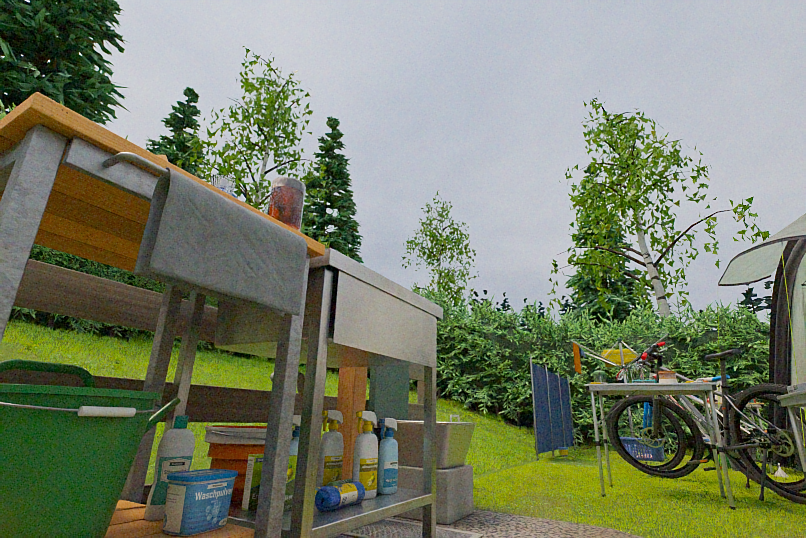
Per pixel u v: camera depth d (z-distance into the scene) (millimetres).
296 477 965
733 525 2012
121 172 684
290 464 1142
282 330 996
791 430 4983
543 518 2037
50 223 941
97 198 822
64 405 644
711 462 5547
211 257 715
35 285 1135
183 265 668
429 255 19868
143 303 1375
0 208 577
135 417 732
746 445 2901
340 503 1144
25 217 579
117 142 671
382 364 1629
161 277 680
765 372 6492
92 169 647
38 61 9738
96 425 670
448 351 9869
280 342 987
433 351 1562
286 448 923
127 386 1299
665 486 3205
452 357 9768
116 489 715
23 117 598
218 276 722
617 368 7883
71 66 9587
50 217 911
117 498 729
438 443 1969
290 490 1131
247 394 1676
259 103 11790
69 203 846
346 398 1959
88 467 661
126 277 5671
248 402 1675
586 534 1762
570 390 8265
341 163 17756
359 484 1247
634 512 2240
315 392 1014
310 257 1097
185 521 796
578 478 3534
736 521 2100
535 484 3068
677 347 7628
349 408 1934
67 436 642
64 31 9825
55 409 628
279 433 912
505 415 9103
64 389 642
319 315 1074
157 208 690
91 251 1102
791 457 2715
